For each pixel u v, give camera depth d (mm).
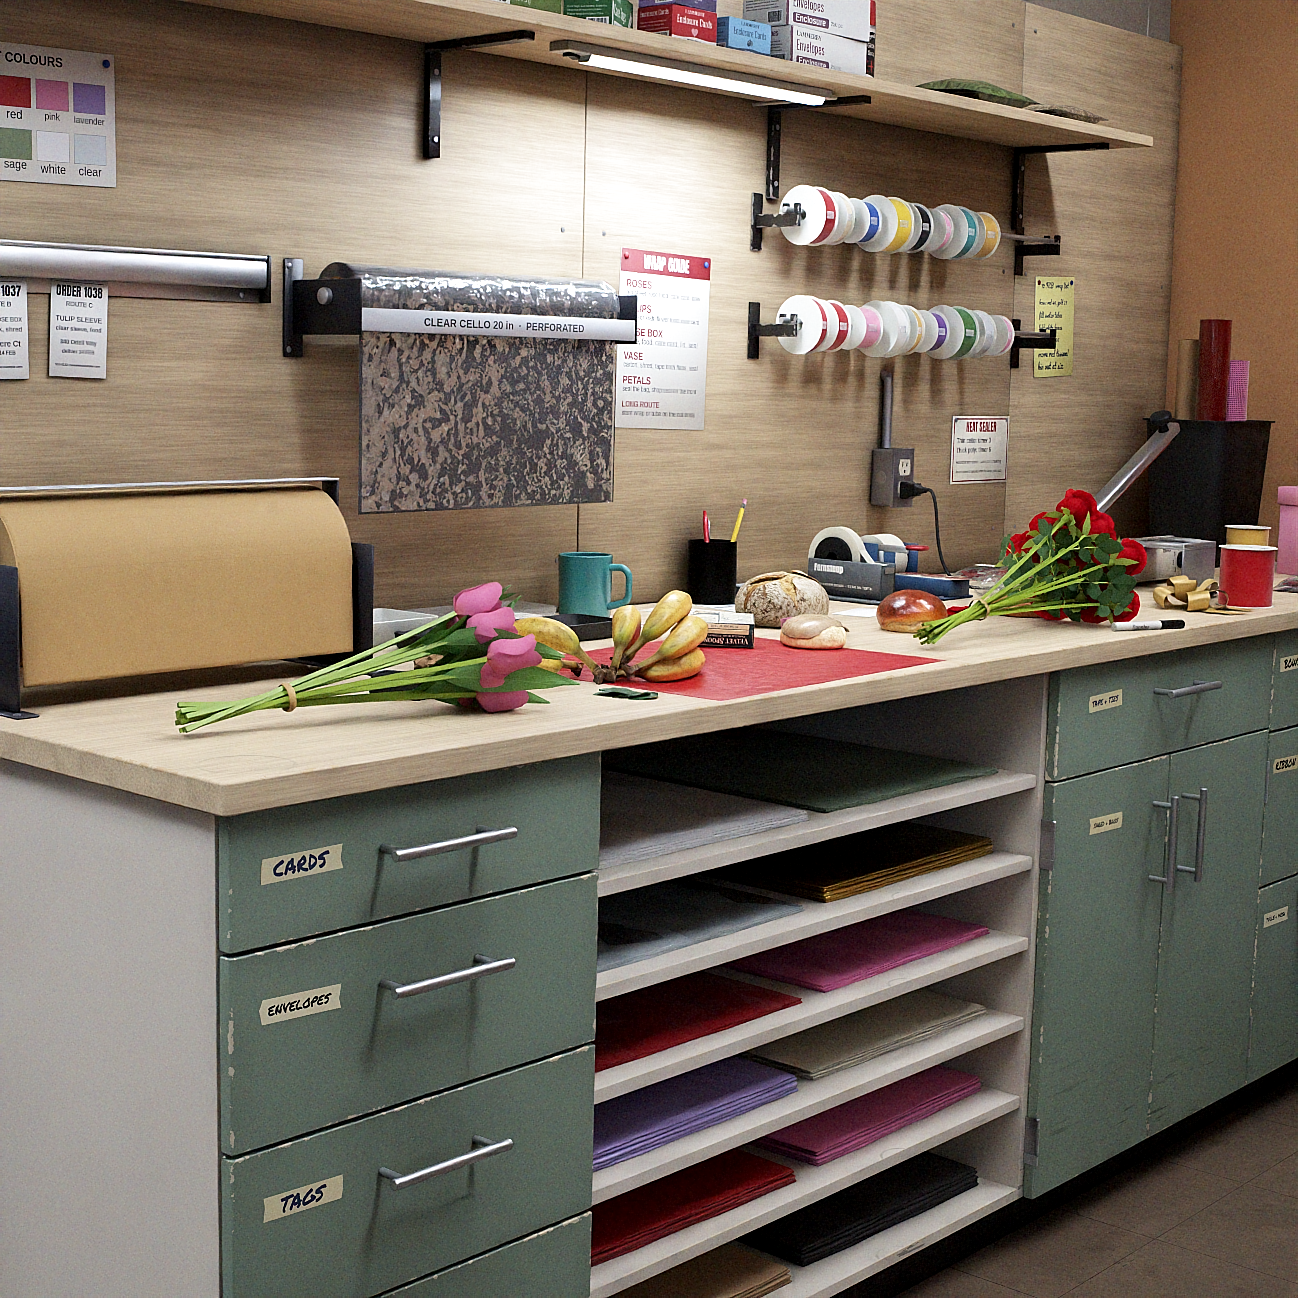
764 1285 2683
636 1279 2425
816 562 3496
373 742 2069
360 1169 2049
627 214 3230
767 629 3051
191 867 1927
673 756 3018
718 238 3396
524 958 2193
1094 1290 2965
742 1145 2827
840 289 3654
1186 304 4533
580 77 3122
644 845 2424
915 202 3795
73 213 2504
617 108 3189
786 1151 2784
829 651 2824
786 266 3535
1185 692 3159
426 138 2899
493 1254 2205
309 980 1975
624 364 3258
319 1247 2019
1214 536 4221
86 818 2039
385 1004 2052
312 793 1929
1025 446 4160
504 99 3012
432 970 2095
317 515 2490
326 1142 2012
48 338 2497
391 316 2713
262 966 1931
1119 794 3123
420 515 2975
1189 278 4523
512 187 3042
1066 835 3017
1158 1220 3220
